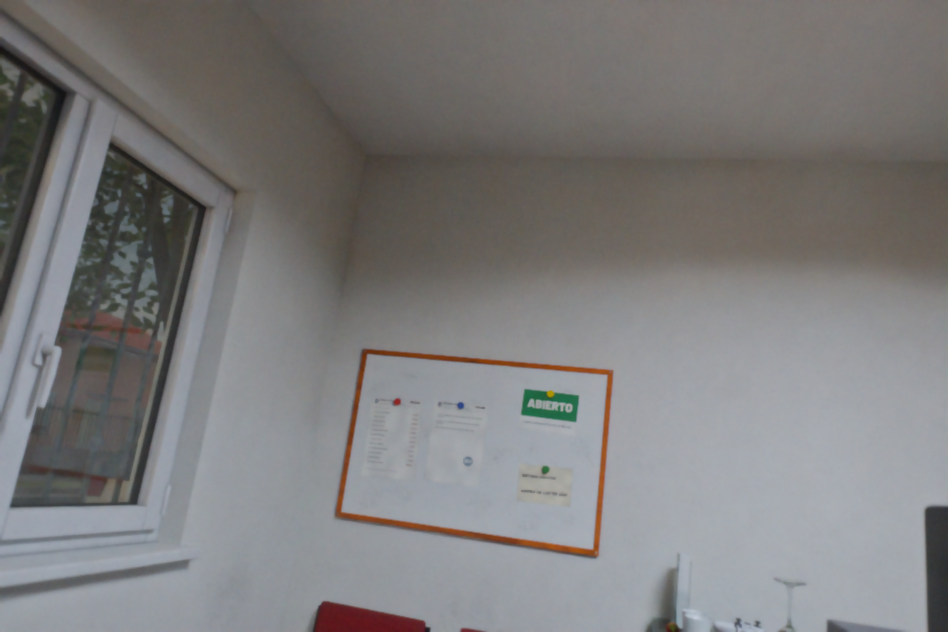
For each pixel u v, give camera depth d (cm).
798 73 197.7
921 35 176.3
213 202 196.9
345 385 261.9
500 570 232.1
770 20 177.9
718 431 228.1
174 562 183.1
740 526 219.3
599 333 245.3
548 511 232.4
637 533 225.6
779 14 175.4
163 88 166.4
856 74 194.9
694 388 233.3
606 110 229.7
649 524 225.5
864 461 216.2
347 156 269.1
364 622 230.2
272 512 231.7
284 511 239.8
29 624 139.5
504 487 237.7
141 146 167.7
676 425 231.5
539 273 256.1
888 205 234.5
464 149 270.4
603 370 239.9
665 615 217.6
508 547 233.5
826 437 220.4
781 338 231.2
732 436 226.7
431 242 269.3
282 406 233.3
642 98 220.1
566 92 222.3
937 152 229.3
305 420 250.3
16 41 135.5
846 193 238.7
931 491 210.1
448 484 242.3
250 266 208.4
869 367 222.9
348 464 251.8
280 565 239.7
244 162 201.5
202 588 196.1
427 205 273.9
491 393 247.3
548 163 266.9
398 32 202.6
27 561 139.5
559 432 238.3
